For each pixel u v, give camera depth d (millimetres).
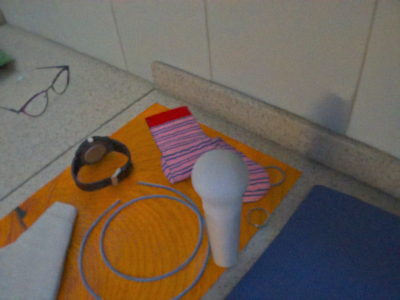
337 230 324
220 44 435
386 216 329
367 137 373
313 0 316
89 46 662
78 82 611
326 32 329
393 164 352
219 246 303
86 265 351
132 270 344
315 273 296
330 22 319
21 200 423
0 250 367
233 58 436
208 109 510
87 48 672
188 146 450
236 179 236
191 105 532
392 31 283
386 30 286
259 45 396
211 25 425
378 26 289
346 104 366
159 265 346
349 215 334
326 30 328
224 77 469
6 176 456
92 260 355
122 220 389
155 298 321
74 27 655
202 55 470
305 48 357
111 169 448
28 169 462
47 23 723
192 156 438
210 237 302
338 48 331
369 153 366
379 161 361
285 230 346
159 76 540
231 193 238
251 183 408
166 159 439
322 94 379
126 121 518
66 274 345
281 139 446
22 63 693
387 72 311
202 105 513
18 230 388
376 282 282
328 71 356
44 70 658
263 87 433
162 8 462
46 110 559
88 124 521
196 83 491
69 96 581
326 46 339
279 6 346
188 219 384
